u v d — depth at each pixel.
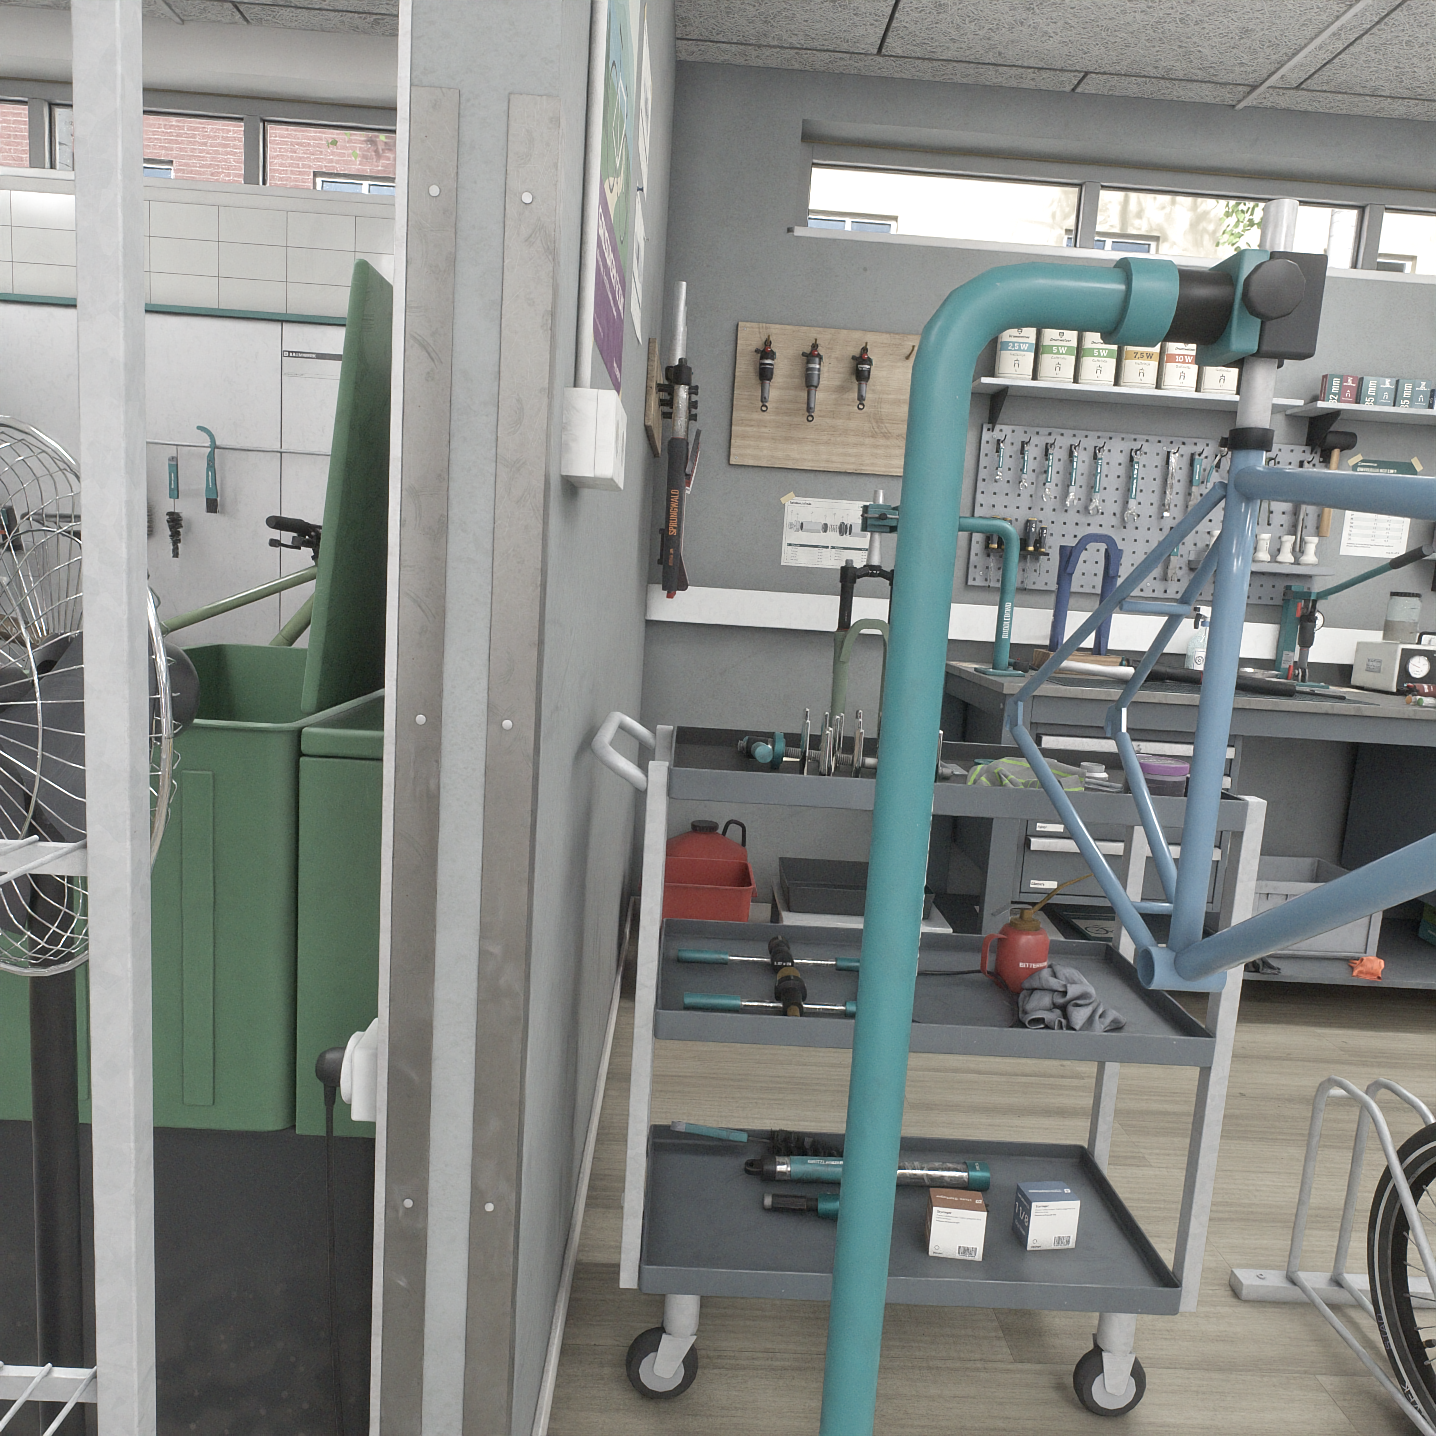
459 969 0.965
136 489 0.566
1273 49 2.812
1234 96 3.084
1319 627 3.253
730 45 2.979
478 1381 1.021
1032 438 3.248
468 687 0.929
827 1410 1.047
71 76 3.157
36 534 3.210
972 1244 1.469
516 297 0.882
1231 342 0.893
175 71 3.078
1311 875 3.243
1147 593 3.324
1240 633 0.950
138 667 0.580
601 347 1.342
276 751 1.067
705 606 3.258
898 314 3.204
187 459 3.190
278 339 3.148
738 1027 1.329
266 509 3.216
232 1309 1.182
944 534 0.918
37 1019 0.844
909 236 3.173
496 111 0.863
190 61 3.056
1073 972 1.450
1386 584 3.356
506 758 0.936
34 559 3.216
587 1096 1.944
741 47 2.986
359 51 3.064
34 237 3.105
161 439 3.180
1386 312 3.238
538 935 1.067
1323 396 3.181
